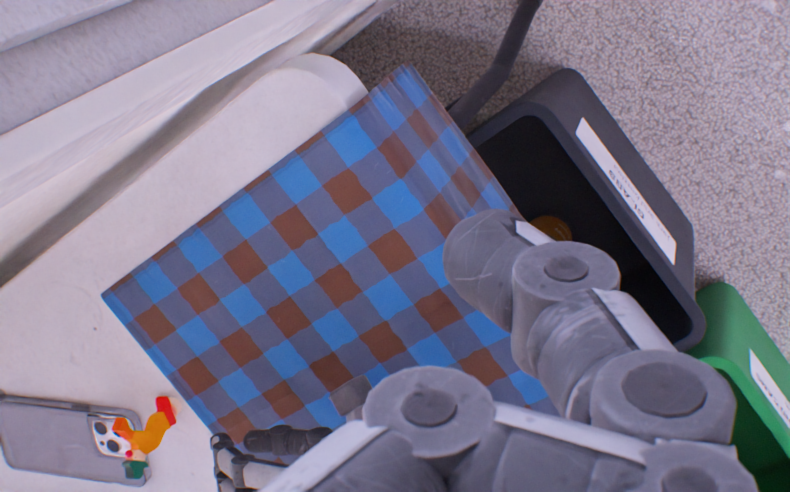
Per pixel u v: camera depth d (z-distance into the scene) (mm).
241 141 762
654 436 146
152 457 917
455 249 196
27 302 892
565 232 1478
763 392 1295
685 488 125
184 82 478
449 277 199
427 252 745
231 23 516
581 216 1497
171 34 483
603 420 151
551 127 1179
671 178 1438
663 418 148
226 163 774
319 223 767
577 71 1413
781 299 1455
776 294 1455
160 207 809
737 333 1344
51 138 381
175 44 481
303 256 784
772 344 1464
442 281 752
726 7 1328
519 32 1302
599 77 1415
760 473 1563
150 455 917
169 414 871
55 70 410
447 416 136
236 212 787
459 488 132
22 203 620
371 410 138
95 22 444
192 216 802
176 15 494
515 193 1516
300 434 795
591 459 129
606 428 151
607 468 128
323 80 724
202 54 483
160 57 459
